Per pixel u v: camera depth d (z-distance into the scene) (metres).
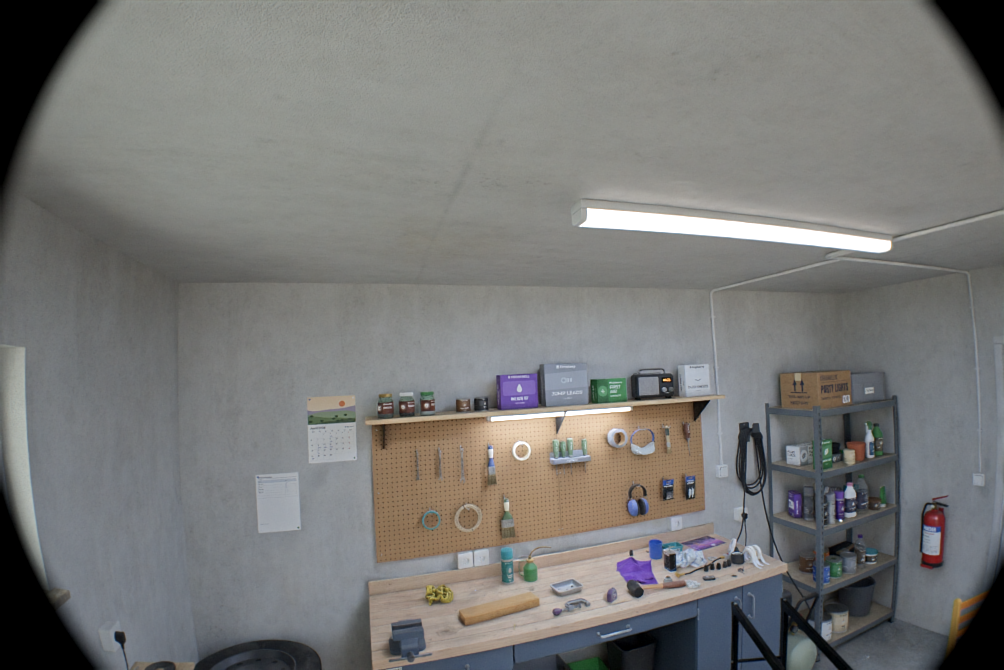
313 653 2.042
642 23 0.647
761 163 1.146
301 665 1.934
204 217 1.343
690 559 2.510
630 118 0.925
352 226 1.533
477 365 2.648
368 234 1.630
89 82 0.642
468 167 1.129
